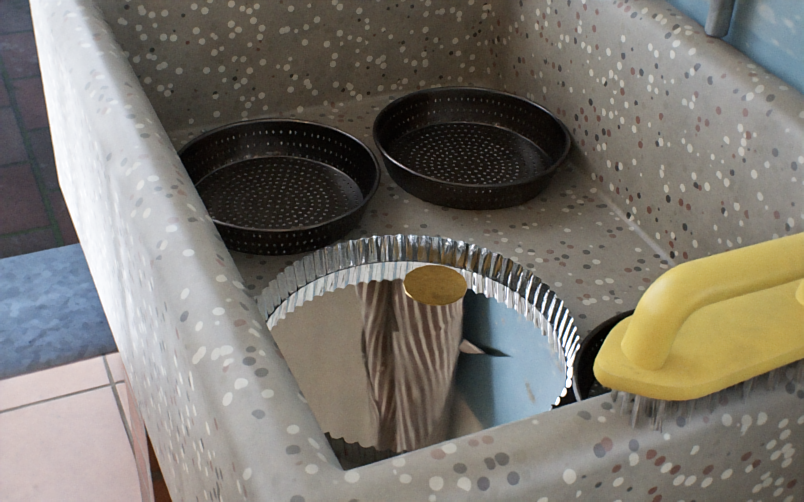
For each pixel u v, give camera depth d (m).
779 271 0.577
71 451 1.720
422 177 1.109
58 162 1.201
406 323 0.983
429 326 0.981
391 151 1.219
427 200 1.139
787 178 0.901
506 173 1.193
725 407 0.619
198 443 0.688
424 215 1.123
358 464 0.847
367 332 0.971
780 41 0.950
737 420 0.619
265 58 1.227
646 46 1.041
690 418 0.610
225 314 0.655
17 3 3.030
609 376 0.576
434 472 0.562
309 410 0.612
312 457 0.566
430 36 1.301
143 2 1.134
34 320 1.953
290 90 1.263
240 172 1.172
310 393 0.906
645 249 1.092
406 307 1.001
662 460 0.606
